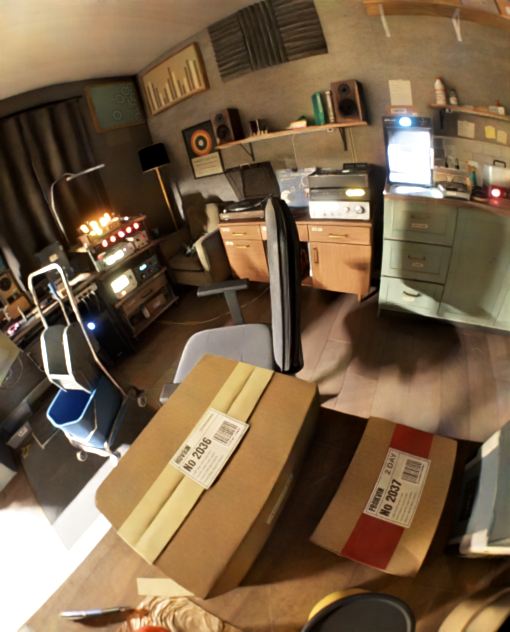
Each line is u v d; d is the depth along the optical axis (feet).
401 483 0.579
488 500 0.351
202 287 3.740
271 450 0.676
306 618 0.377
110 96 5.445
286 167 6.019
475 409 2.864
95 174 6.060
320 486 0.805
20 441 4.187
